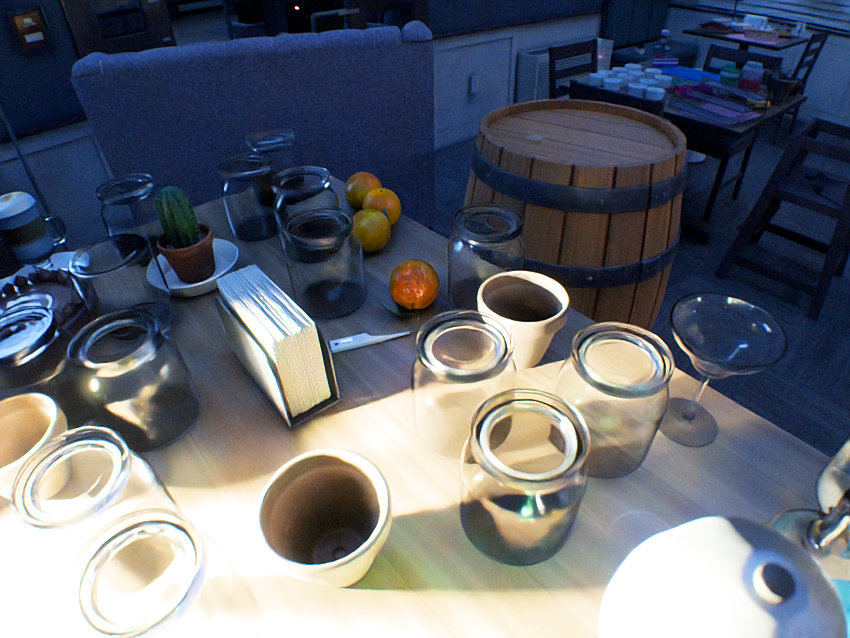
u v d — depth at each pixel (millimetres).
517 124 1420
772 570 182
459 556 470
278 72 1629
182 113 1668
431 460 558
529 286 673
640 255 1235
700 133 2637
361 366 677
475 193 1351
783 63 4178
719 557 196
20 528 491
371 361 684
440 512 507
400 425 597
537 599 435
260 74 1623
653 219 1194
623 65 4306
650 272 1258
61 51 2013
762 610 174
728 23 3813
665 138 1320
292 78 1650
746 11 4160
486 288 651
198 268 818
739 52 2650
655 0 4486
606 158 1212
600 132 1359
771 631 170
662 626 192
